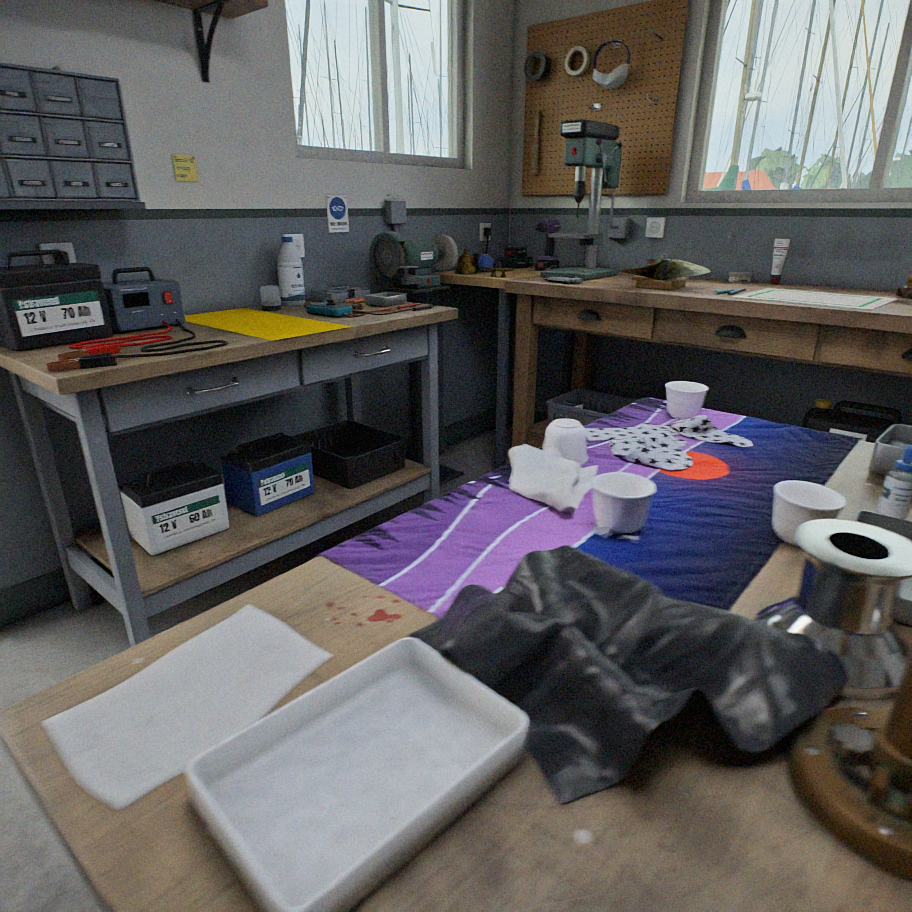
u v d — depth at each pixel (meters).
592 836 0.406
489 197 3.101
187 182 1.989
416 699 0.516
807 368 2.544
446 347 3.130
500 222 3.211
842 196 2.345
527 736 0.481
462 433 3.394
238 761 0.447
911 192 2.210
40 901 1.142
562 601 0.593
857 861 0.390
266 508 2.055
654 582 0.680
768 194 2.501
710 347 2.206
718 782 0.444
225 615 0.628
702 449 1.055
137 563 1.770
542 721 0.489
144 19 1.788
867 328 1.826
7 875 1.187
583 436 0.985
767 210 2.475
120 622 1.917
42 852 1.230
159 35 1.827
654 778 0.448
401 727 0.488
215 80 1.977
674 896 0.371
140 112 1.839
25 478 1.844
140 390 1.502
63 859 1.217
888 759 0.412
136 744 0.476
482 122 2.935
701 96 2.557
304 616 0.627
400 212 2.637
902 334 1.820
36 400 1.734
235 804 0.425
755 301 2.014
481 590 0.588
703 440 1.091
